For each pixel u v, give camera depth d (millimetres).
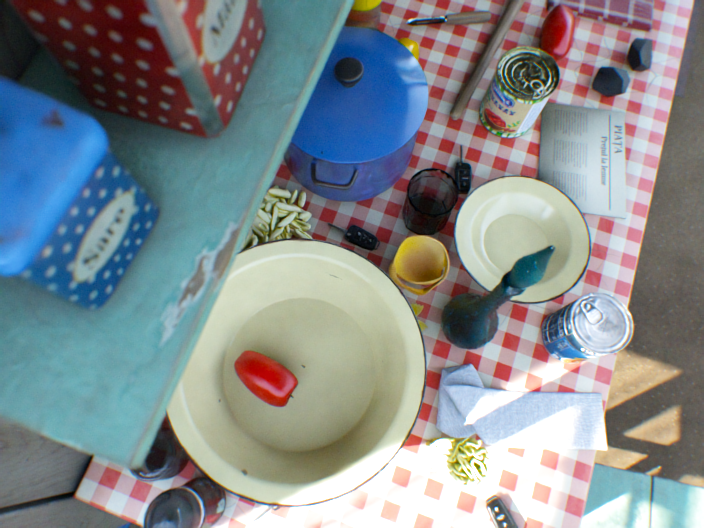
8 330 359
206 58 336
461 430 788
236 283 767
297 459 748
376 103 758
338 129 750
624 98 970
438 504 762
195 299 367
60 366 353
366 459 681
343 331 831
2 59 403
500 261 867
